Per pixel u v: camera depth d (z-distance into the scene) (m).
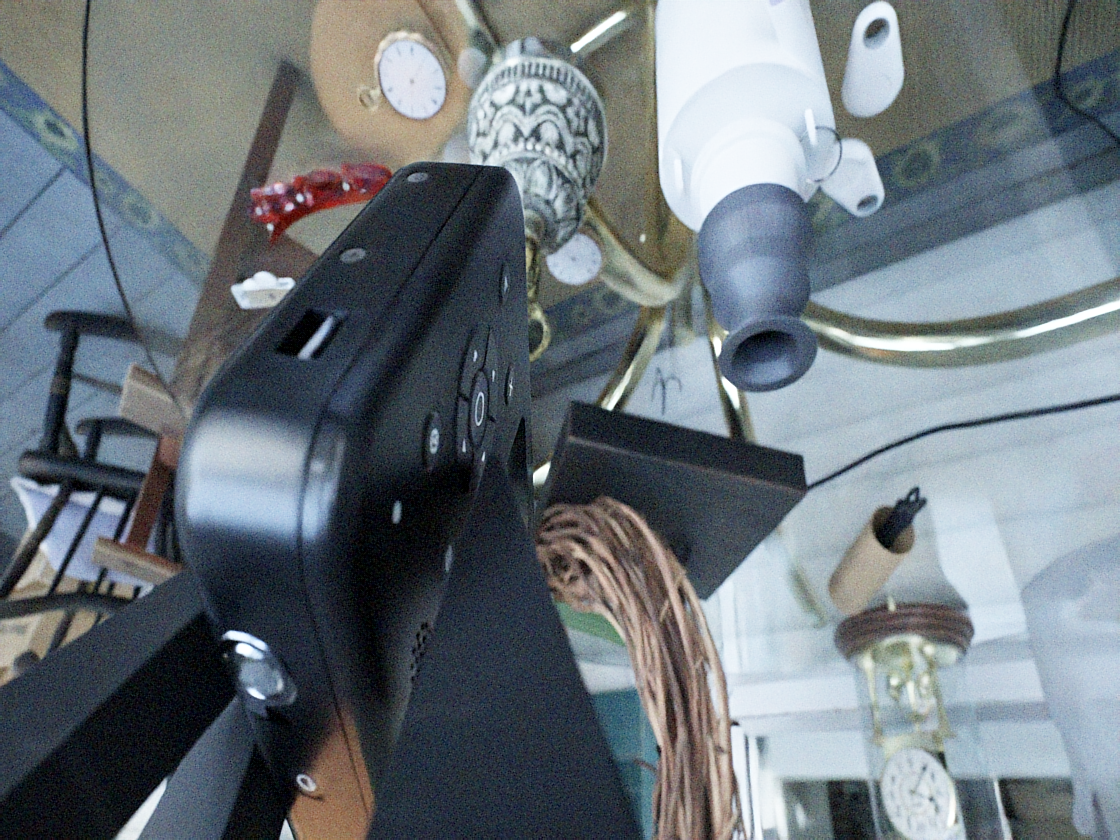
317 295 0.067
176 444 1.274
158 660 0.061
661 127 0.290
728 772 0.437
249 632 0.059
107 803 0.056
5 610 1.406
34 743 0.052
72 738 0.053
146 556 1.284
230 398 0.056
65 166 1.456
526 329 0.108
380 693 0.062
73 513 1.629
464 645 0.053
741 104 0.266
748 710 1.212
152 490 1.329
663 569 0.487
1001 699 1.010
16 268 1.735
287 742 0.067
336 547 0.052
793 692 1.181
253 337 0.063
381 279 0.069
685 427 0.588
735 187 0.253
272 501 0.053
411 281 0.069
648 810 1.181
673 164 0.290
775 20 0.248
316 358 0.062
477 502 0.075
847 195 0.390
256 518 0.053
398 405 0.060
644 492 0.609
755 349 0.250
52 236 1.634
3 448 2.482
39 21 1.221
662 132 0.286
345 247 0.075
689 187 0.297
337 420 0.054
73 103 1.341
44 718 0.055
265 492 0.053
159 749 0.061
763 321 0.223
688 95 0.267
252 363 0.059
